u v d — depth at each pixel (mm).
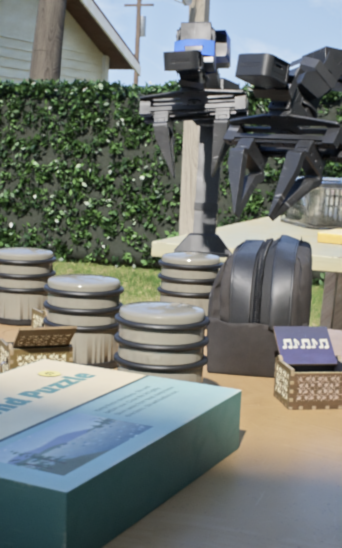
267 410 904
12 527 557
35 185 7576
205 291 1270
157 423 677
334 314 3832
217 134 1319
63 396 736
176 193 7108
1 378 782
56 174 7497
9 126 7596
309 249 1133
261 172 1117
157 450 642
